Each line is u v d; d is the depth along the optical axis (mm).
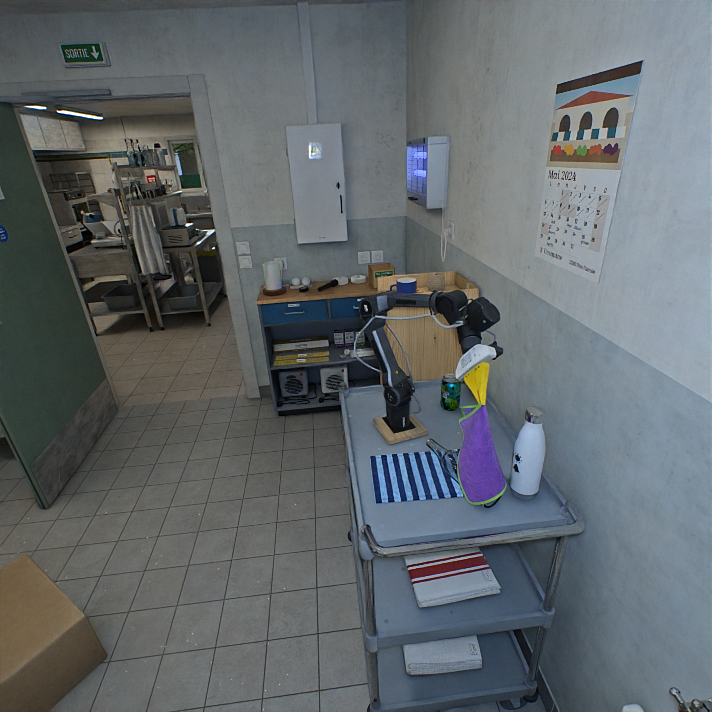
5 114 2341
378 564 1361
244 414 3164
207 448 2813
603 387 985
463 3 1591
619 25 836
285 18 2370
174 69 2418
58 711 1493
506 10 1274
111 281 6990
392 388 1304
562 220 1078
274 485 2464
